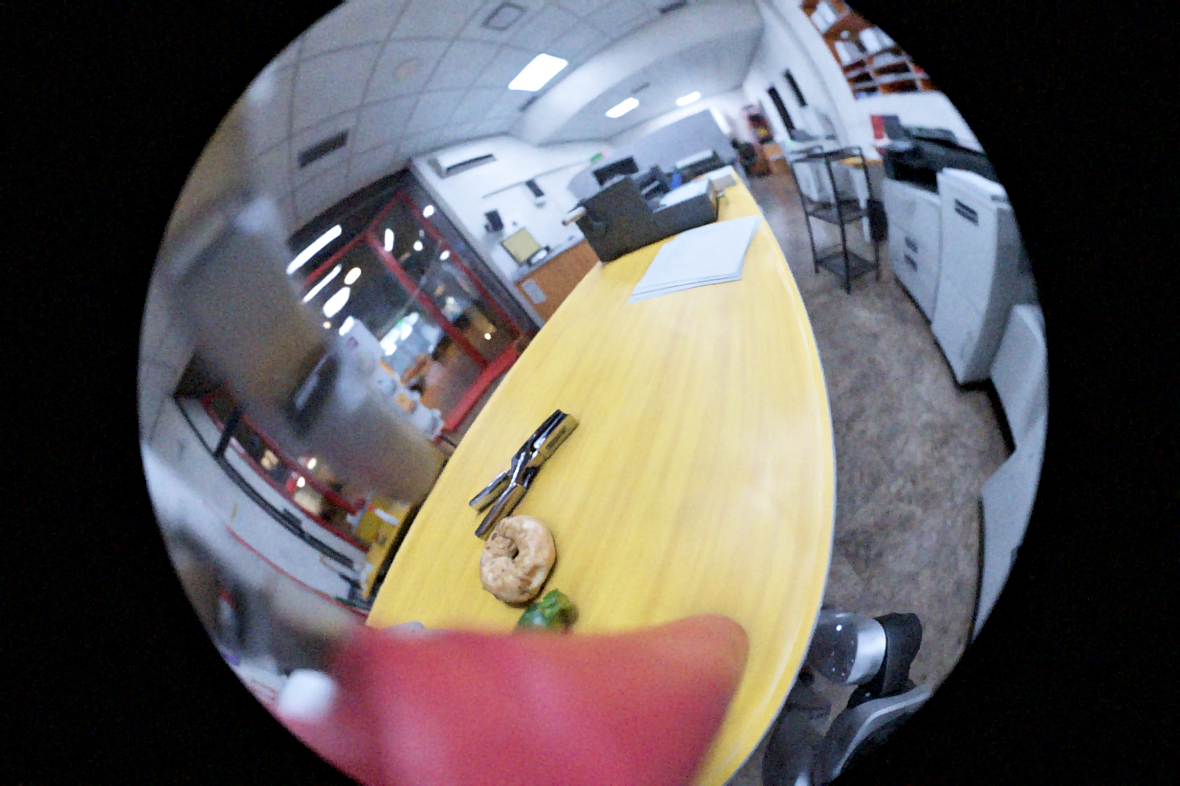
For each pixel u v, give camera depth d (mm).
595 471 240
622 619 129
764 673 59
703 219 546
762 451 159
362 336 1674
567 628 140
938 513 234
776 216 2275
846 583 393
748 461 161
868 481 545
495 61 940
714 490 163
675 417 230
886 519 412
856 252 1161
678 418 227
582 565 176
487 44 665
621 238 694
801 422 151
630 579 149
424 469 52
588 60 1450
